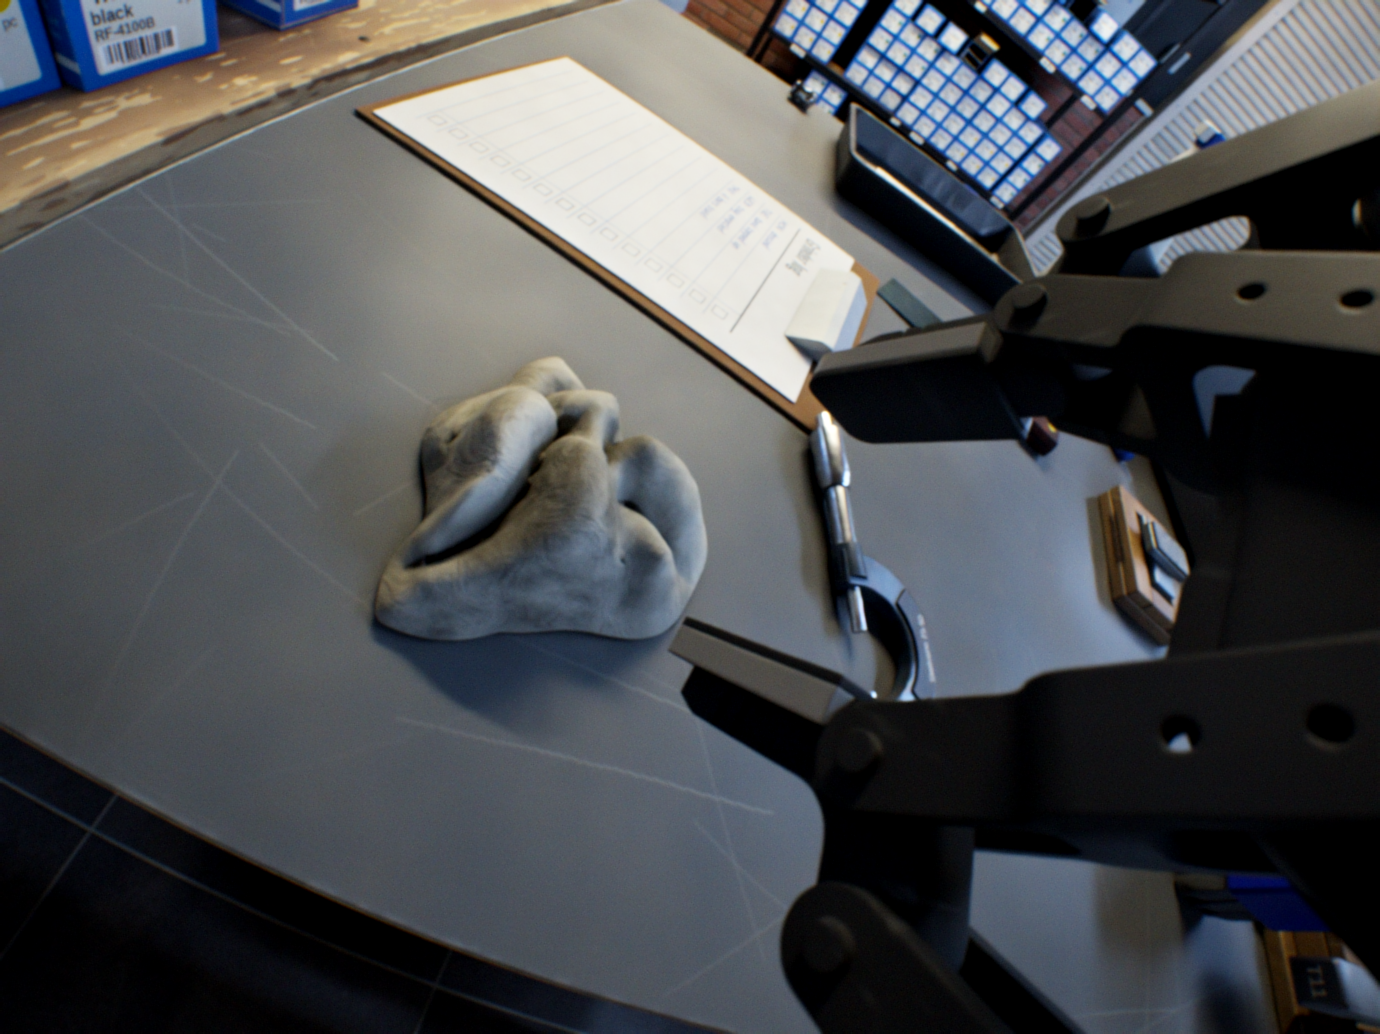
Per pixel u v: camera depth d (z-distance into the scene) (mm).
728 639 85
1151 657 370
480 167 292
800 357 334
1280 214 60
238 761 132
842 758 58
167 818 122
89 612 131
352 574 170
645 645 204
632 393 263
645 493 197
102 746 119
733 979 158
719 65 579
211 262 197
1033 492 400
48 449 143
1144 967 228
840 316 356
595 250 298
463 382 224
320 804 136
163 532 149
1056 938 215
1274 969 264
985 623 298
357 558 173
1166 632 376
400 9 374
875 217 528
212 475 163
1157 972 230
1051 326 72
